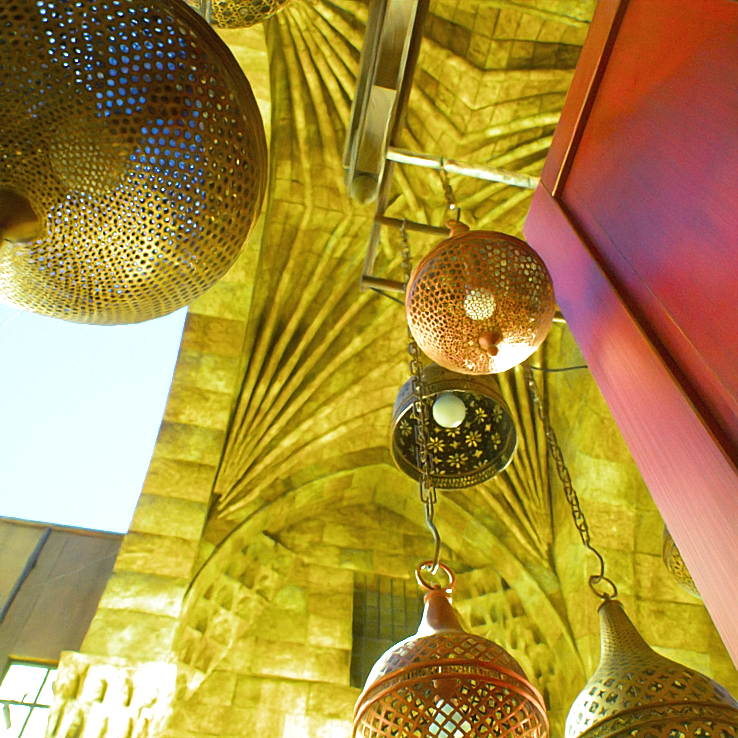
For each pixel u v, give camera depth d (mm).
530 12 5332
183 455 6634
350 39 5118
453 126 6269
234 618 6490
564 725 6185
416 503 7795
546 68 5687
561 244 871
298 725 5784
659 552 6509
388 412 7760
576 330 774
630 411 618
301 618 6745
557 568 6938
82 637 8970
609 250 752
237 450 7031
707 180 568
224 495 6755
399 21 1055
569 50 5695
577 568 6462
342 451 7845
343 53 5372
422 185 7312
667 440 549
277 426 7184
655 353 592
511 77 5840
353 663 8145
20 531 10175
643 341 616
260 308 7685
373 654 8300
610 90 813
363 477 7765
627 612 6202
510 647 6779
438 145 6734
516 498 7356
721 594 452
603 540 6425
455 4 5588
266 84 5536
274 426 7174
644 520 6562
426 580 7504
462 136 6386
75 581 9650
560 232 882
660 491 546
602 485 6524
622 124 760
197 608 6341
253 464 7041
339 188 7280
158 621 5493
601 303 720
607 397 668
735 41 561
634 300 673
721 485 472
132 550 5955
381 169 1235
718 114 568
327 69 5675
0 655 8556
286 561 7230
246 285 7202
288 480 7325
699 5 632
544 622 6614
